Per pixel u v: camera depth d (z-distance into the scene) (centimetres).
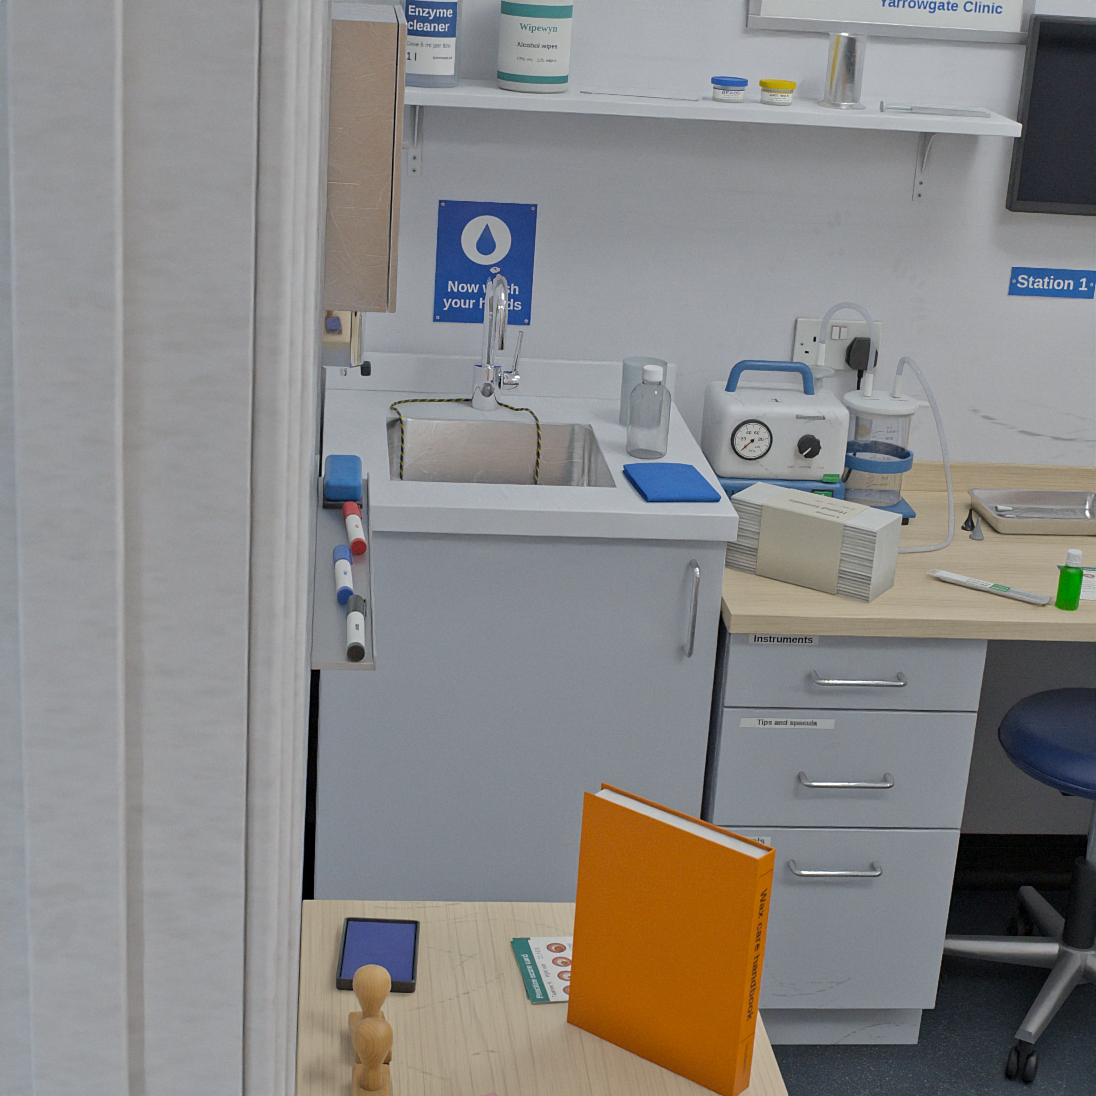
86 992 75.3
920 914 307.1
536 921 191.3
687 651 285.3
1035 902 346.1
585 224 327.9
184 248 67.8
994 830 371.7
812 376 322.7
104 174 65.5
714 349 336.8
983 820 370.8
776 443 317.6
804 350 337.2
